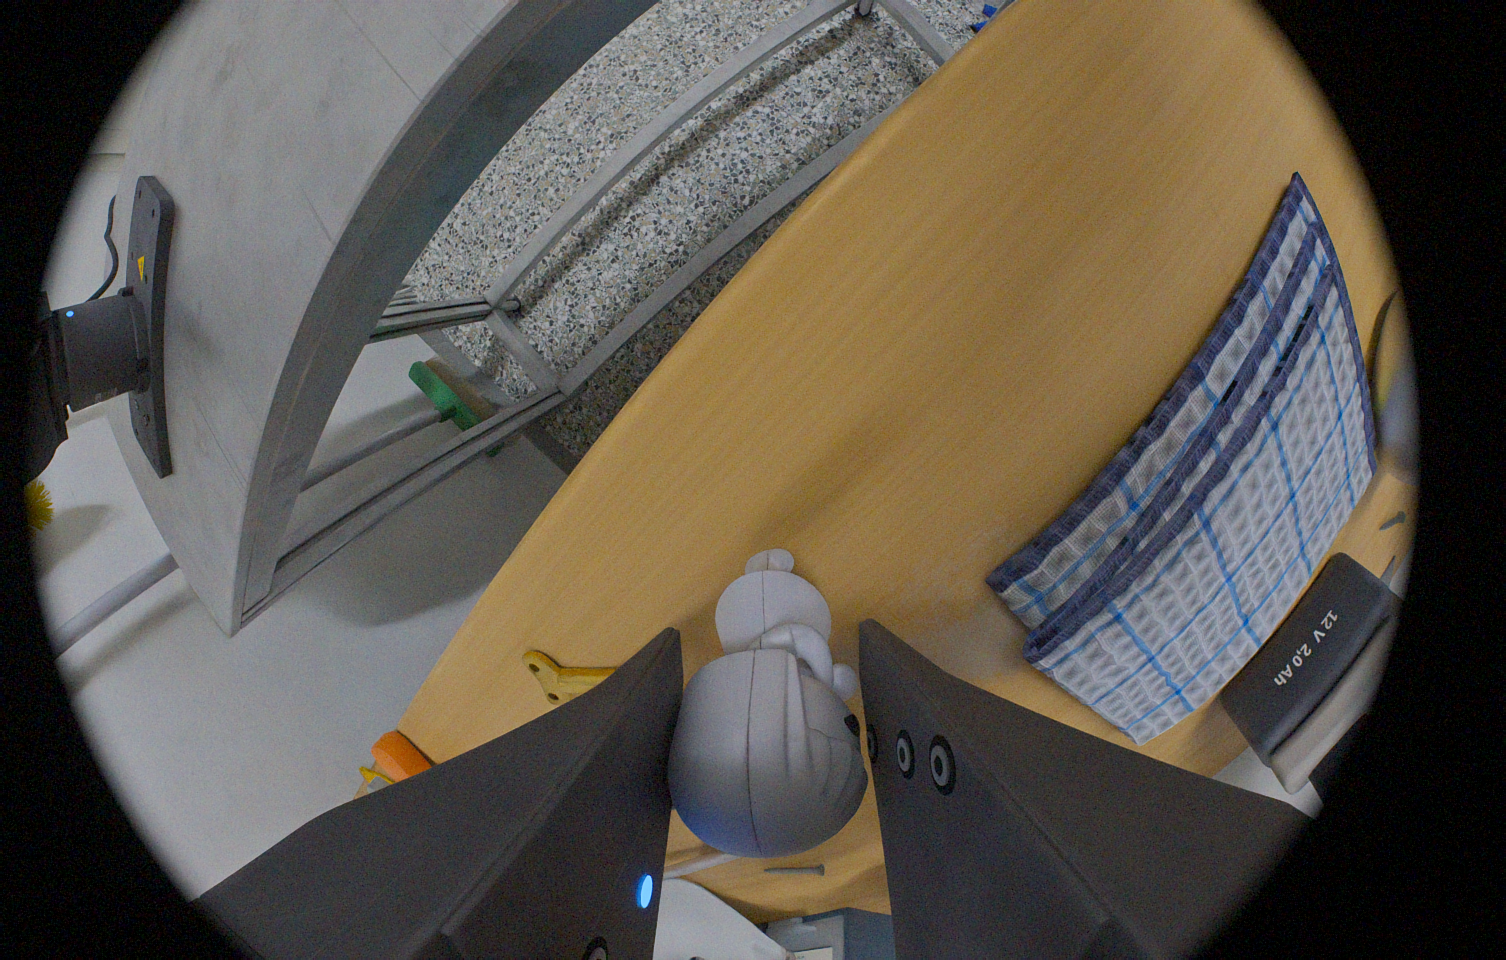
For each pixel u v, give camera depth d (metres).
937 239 0.084
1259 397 0.069
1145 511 0.088
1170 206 0.069
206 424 0.147
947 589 0.112
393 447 0.729
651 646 0.073
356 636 0.462
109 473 0.248
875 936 0.199
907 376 0.095
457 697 0.161
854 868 0.185
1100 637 0.097
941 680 0.051
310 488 0.539
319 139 0.094
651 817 0.054
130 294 0.115
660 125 0.732
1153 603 0.091
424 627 0.554
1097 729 0.129
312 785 0.288
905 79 0.743
